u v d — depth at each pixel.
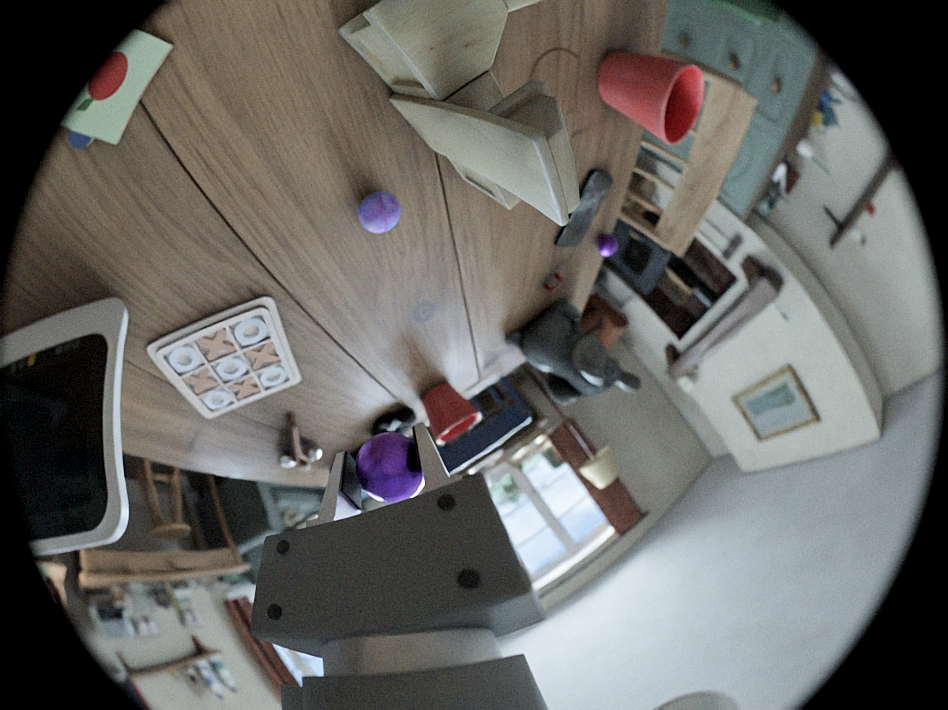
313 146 0.143
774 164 0.490
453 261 0.337
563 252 0.461
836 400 0.642
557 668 1.102
